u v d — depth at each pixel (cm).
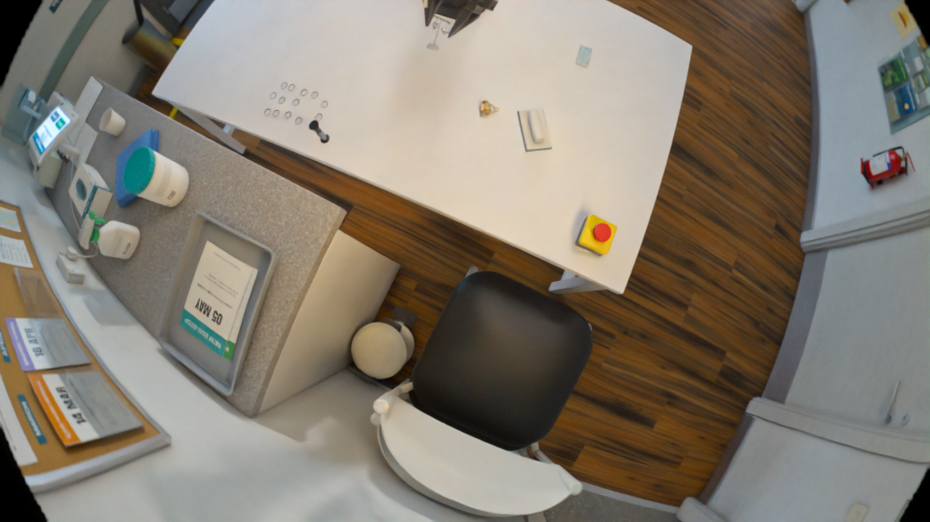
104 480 25.8
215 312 75.1
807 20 188.8
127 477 30.8
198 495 40.2
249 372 74.8
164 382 62.0
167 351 70.7
